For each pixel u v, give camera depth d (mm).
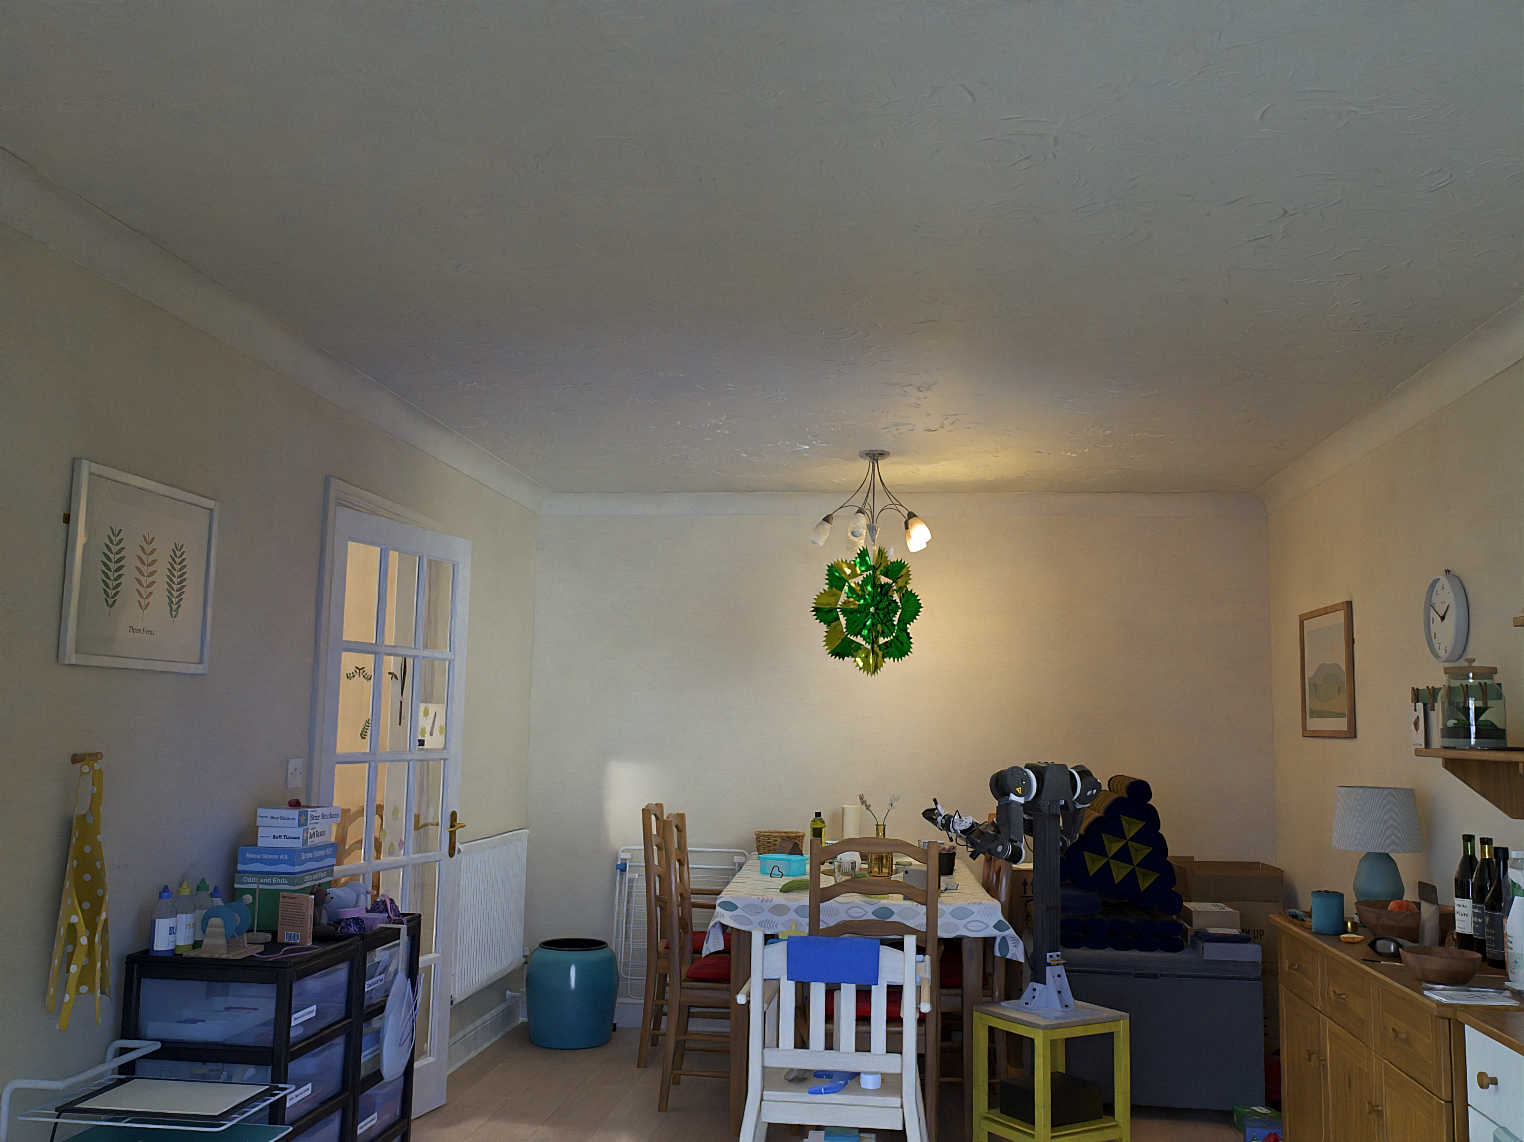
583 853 6229
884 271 3177
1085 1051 4862
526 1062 5423
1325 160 2512
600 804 6247
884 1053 2940
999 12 2017
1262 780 5912
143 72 2264
